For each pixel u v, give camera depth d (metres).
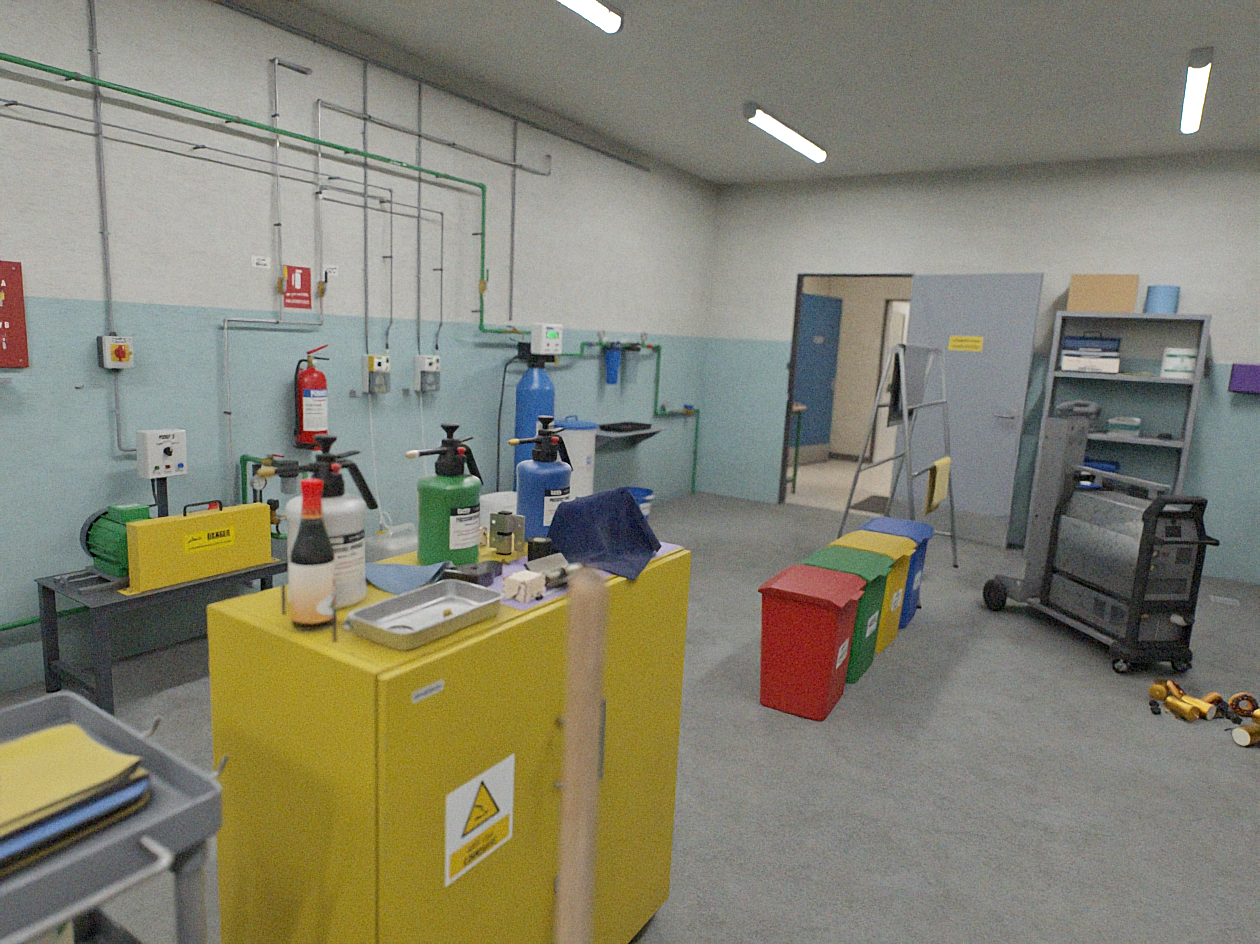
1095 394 5.803
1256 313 5.248
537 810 1.444
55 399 3.003
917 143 5.447
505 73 4.418
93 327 3.080
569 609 0.692
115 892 0.794
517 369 5.219
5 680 2.987
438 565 1.506
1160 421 5.605
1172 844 2.421
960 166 6.050
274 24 3.510
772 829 2.391
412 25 3.783
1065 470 4.286
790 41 3.737
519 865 1.419
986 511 6.088
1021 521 6.170
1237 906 2.157
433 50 4.111
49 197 2.902
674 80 4.388
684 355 7.108
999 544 6.038
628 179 6.005
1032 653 3.925
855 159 6.001
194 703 2.980
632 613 1.643
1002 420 5.948
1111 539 3.807
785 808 2.503
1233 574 5.474
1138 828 2.495
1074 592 4.041
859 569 3.393
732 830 2.376
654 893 1.912
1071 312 5.449
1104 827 2.491
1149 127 4.800
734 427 7.428
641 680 1.714
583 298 5.725
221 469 3.594
